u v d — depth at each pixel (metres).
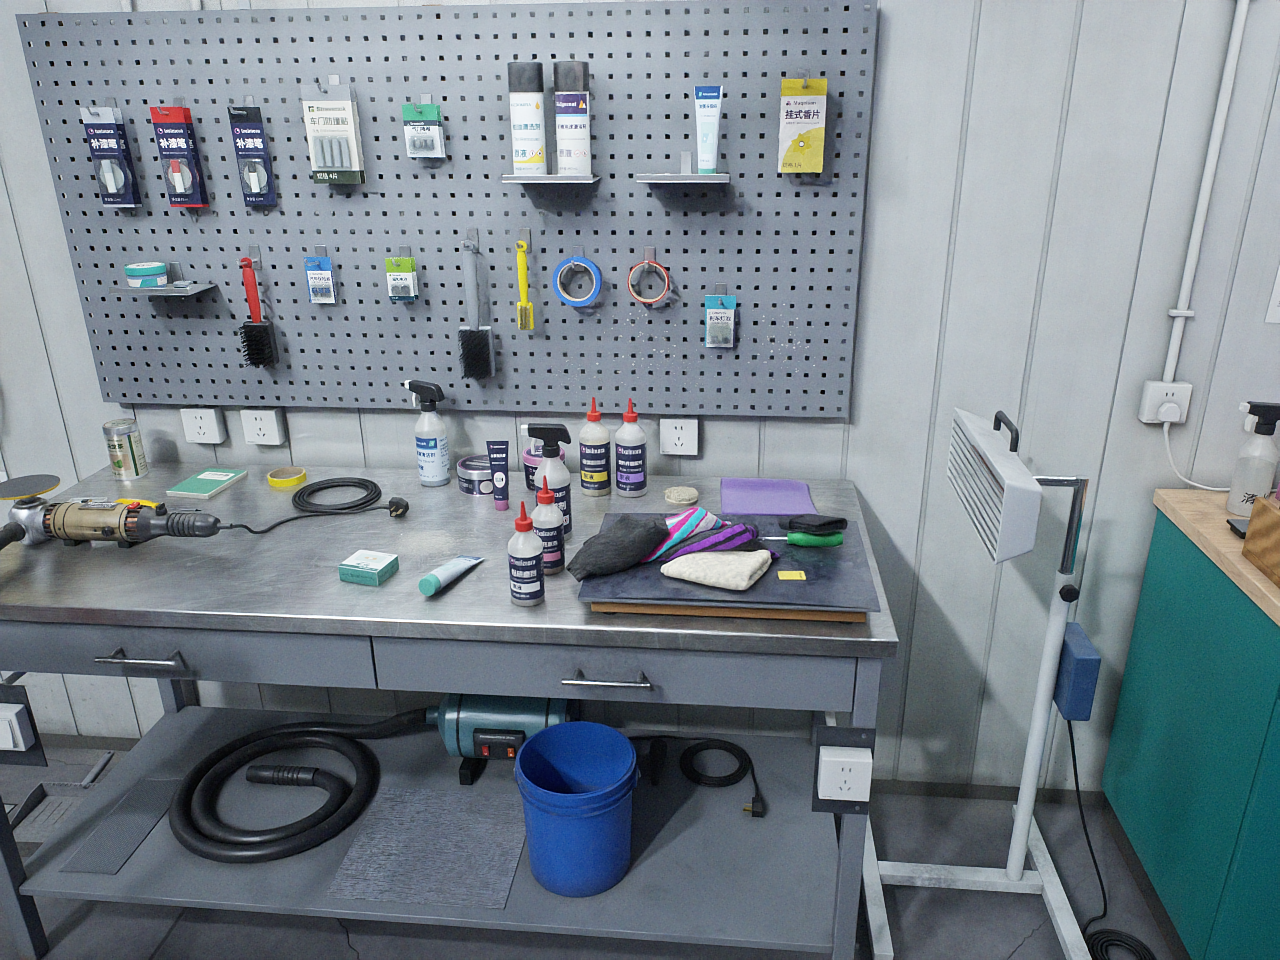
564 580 1.744
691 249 2.004
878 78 1.893
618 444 2.067
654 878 1.993
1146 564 2.192
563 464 2.135
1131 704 2.253
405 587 1.725
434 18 1.887
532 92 1.837
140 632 1.708
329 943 2.090
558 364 2.125
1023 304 2.026
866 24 1.817
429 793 2.241
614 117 1.922
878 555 2.272
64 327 2.259
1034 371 2.076
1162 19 1.809
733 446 2.207
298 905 1.936
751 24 1.836
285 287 2.120
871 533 2.253
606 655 1.632
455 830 2.127
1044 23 1.830
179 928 2.132
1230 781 1.805
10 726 1.767
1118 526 2.188
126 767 2.344
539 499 1.727
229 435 2.321
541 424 1.835
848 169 1.916
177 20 1.935
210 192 2.058
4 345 2.291
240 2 1.952
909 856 2.313
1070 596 1.837
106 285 2.159
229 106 1.904
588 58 1.887
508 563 1.811
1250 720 1.742
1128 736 2.265
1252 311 1.987
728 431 2.194
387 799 2.223
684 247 2.004
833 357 2.059
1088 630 2.292
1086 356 2.054
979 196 1.956
